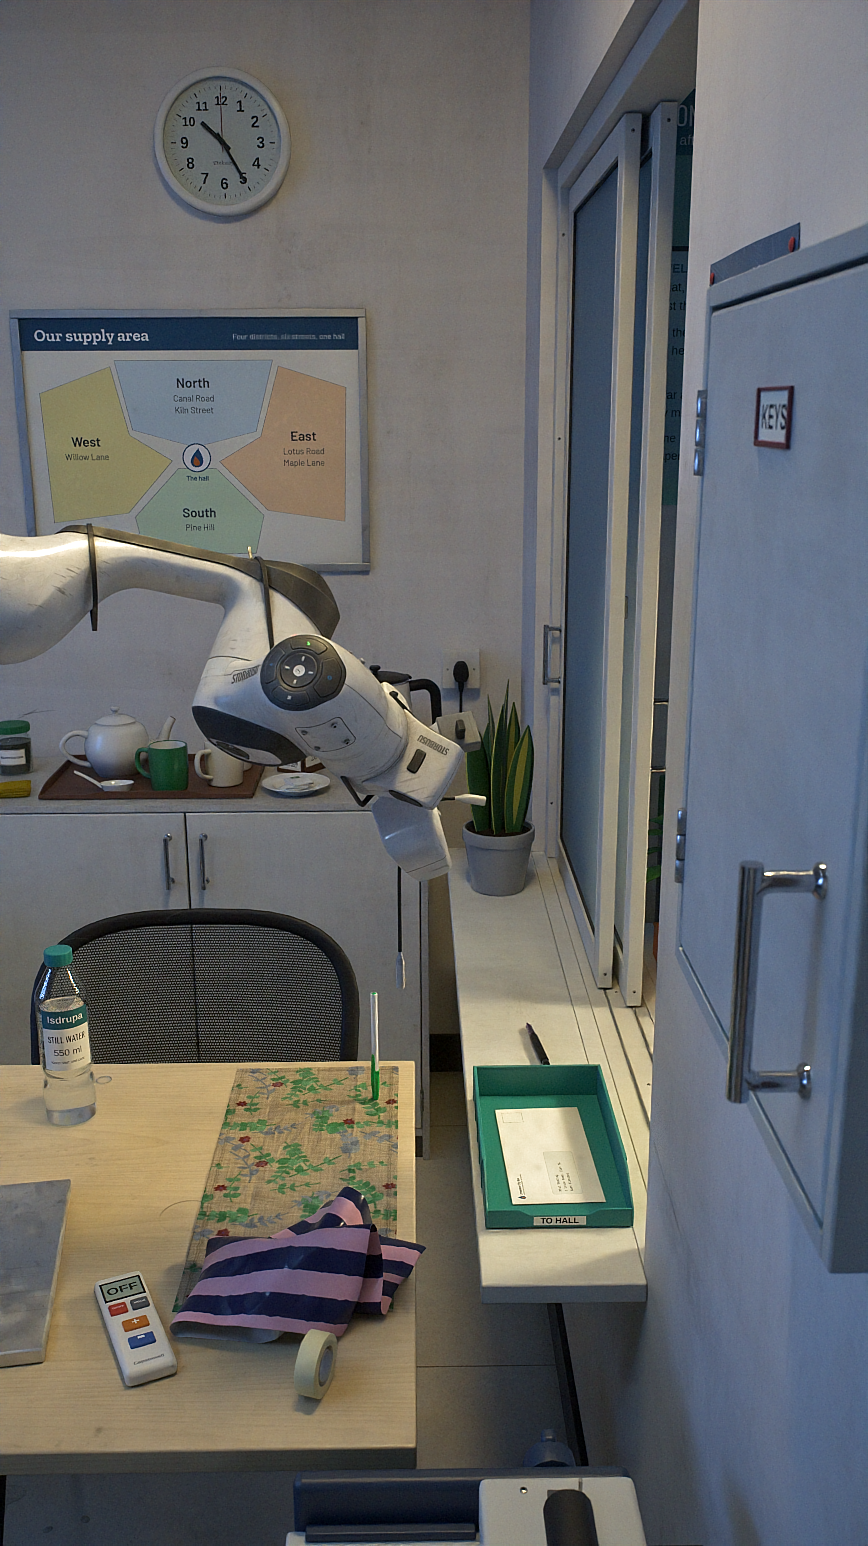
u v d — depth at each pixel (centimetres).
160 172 276.7
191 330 284.5
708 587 77.7
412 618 302.5
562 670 263.3
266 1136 162.0
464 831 256.2
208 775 279.3
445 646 304.3
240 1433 115.2
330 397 288.7
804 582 58.6
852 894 52.5
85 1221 145.4
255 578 118.8
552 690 269.2
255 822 271.5
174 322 284.1
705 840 79.0
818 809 56.9
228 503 294.4
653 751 285.8
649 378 183.6
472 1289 250.0
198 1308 127.0
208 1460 113.7
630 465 205.6
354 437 291.0
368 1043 285.2
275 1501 201.7
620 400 190.6
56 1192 147.9
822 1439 81.9
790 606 60.8
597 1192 158.7
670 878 129.1
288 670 110.2
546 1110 177.2
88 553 115.2
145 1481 205.6
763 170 93.1
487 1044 197.3
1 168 276.0
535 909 250.3
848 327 52.4
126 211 278.6
